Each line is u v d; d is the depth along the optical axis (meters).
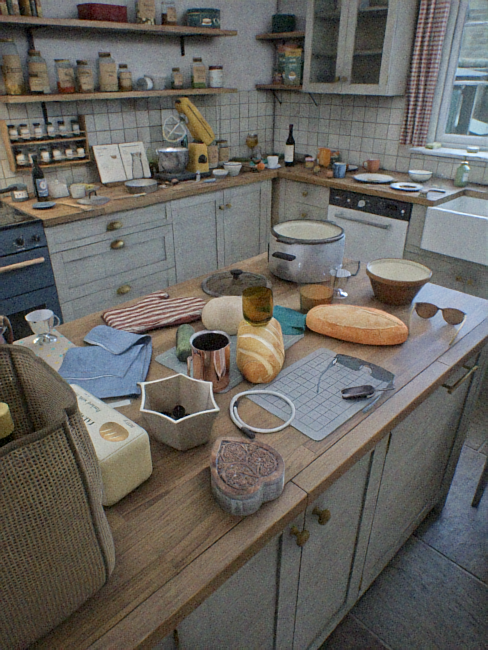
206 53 3.351
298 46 3.535
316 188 3.228
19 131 2.670
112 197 2.731
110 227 2.612
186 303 1.434
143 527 0.761
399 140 3.221
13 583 0.535
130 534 0.749
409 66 3.017
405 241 2.880
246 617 0.913
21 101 2.402
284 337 1.291
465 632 1.473
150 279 2.954
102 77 2.758
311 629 1.238
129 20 2.894
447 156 3.079
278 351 1.116
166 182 2.925
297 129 3.879
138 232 2.771
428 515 1.859
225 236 3.283
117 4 2.812
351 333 1.247
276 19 3.447
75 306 2.649
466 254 2.604
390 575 1.640
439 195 2.742
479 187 2.922
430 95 2.970
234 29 3.445
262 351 1.096
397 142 3.306
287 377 1.124
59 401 0.617
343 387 1.088
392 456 1.182
